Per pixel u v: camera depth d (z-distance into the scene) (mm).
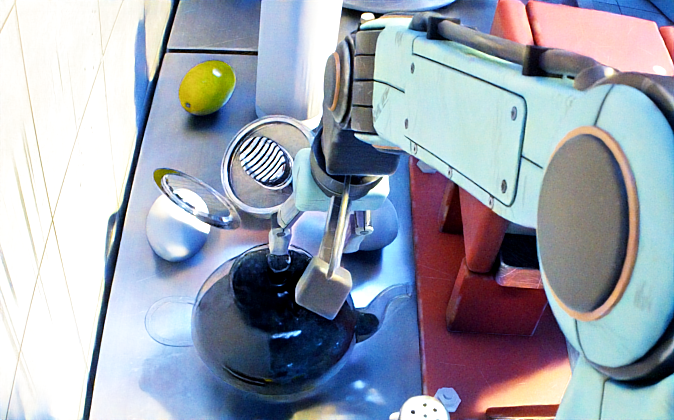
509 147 248
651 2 2747
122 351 802
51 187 607
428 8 1130
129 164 935
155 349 809
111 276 888
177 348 814
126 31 816
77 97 652
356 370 833
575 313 192
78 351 749
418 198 941
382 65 349
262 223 908
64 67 597
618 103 174
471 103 272
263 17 860
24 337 569
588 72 216
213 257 875
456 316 832
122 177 900
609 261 174
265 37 876
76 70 635
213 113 984
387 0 1093
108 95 774
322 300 477
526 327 852
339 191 501
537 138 233
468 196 780
